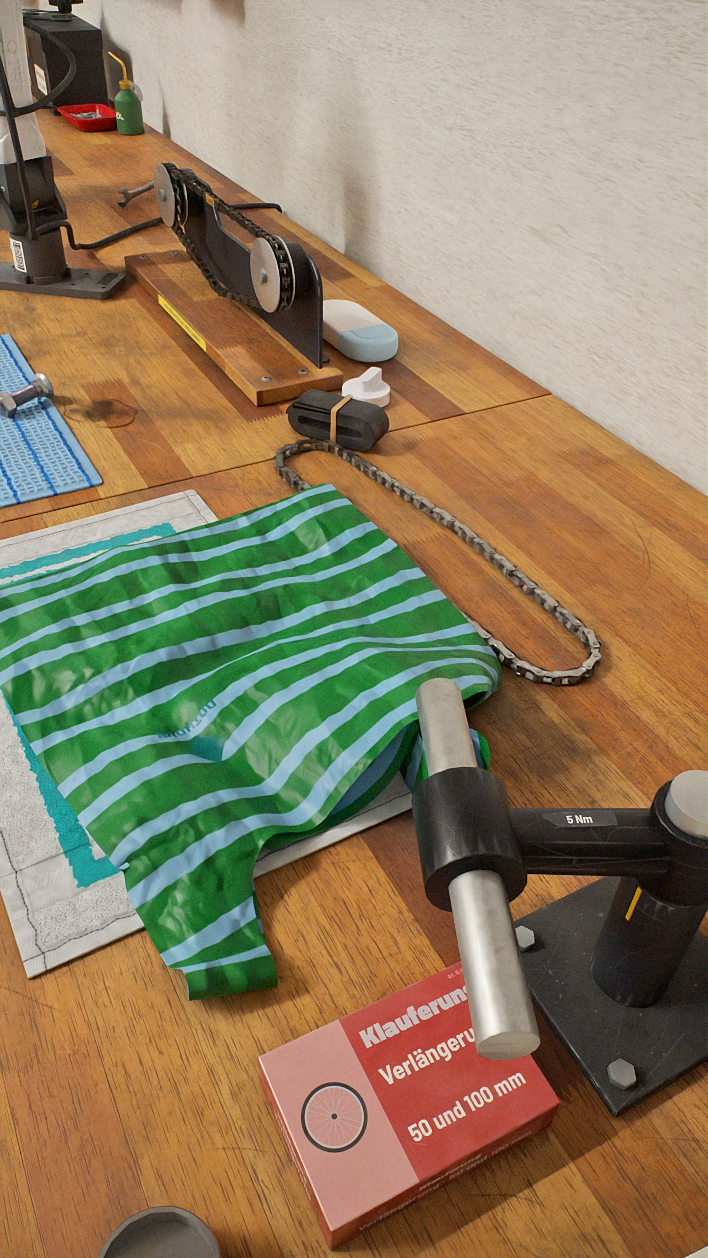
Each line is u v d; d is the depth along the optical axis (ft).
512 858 1.128
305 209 4.584
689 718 1.963
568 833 1.189
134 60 6.195
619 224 2.775
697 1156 1.293
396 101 3.623
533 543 2.453
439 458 2.787
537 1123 1.274
